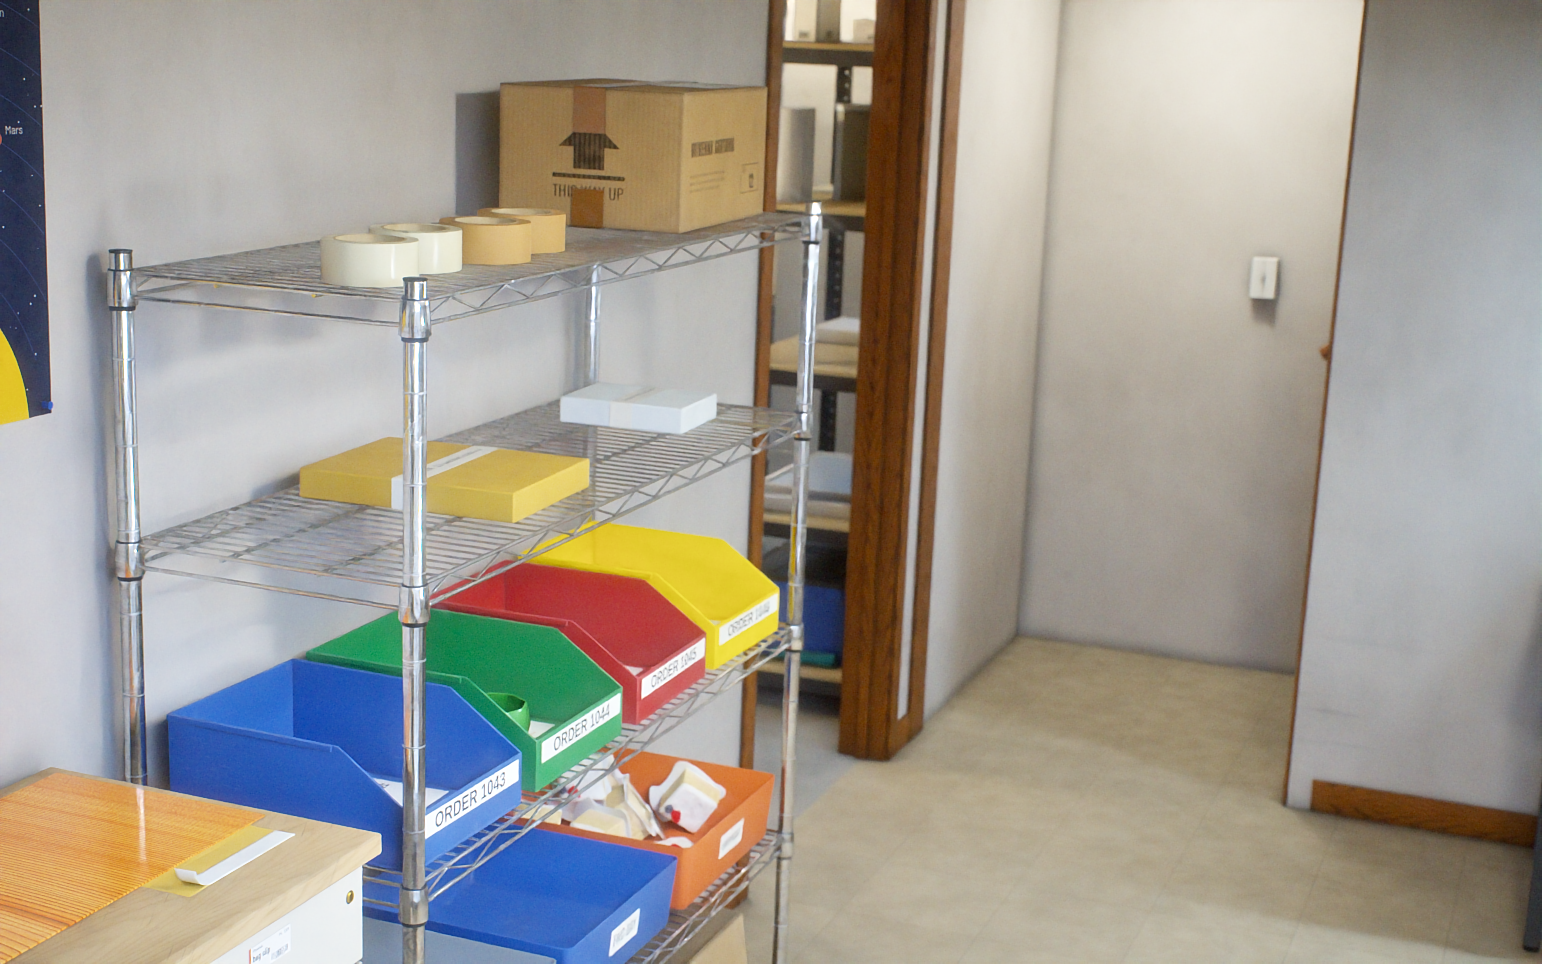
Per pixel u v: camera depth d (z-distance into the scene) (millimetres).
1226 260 6194
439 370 3140
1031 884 4753
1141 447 6398
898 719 5564
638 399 3239
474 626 2980
